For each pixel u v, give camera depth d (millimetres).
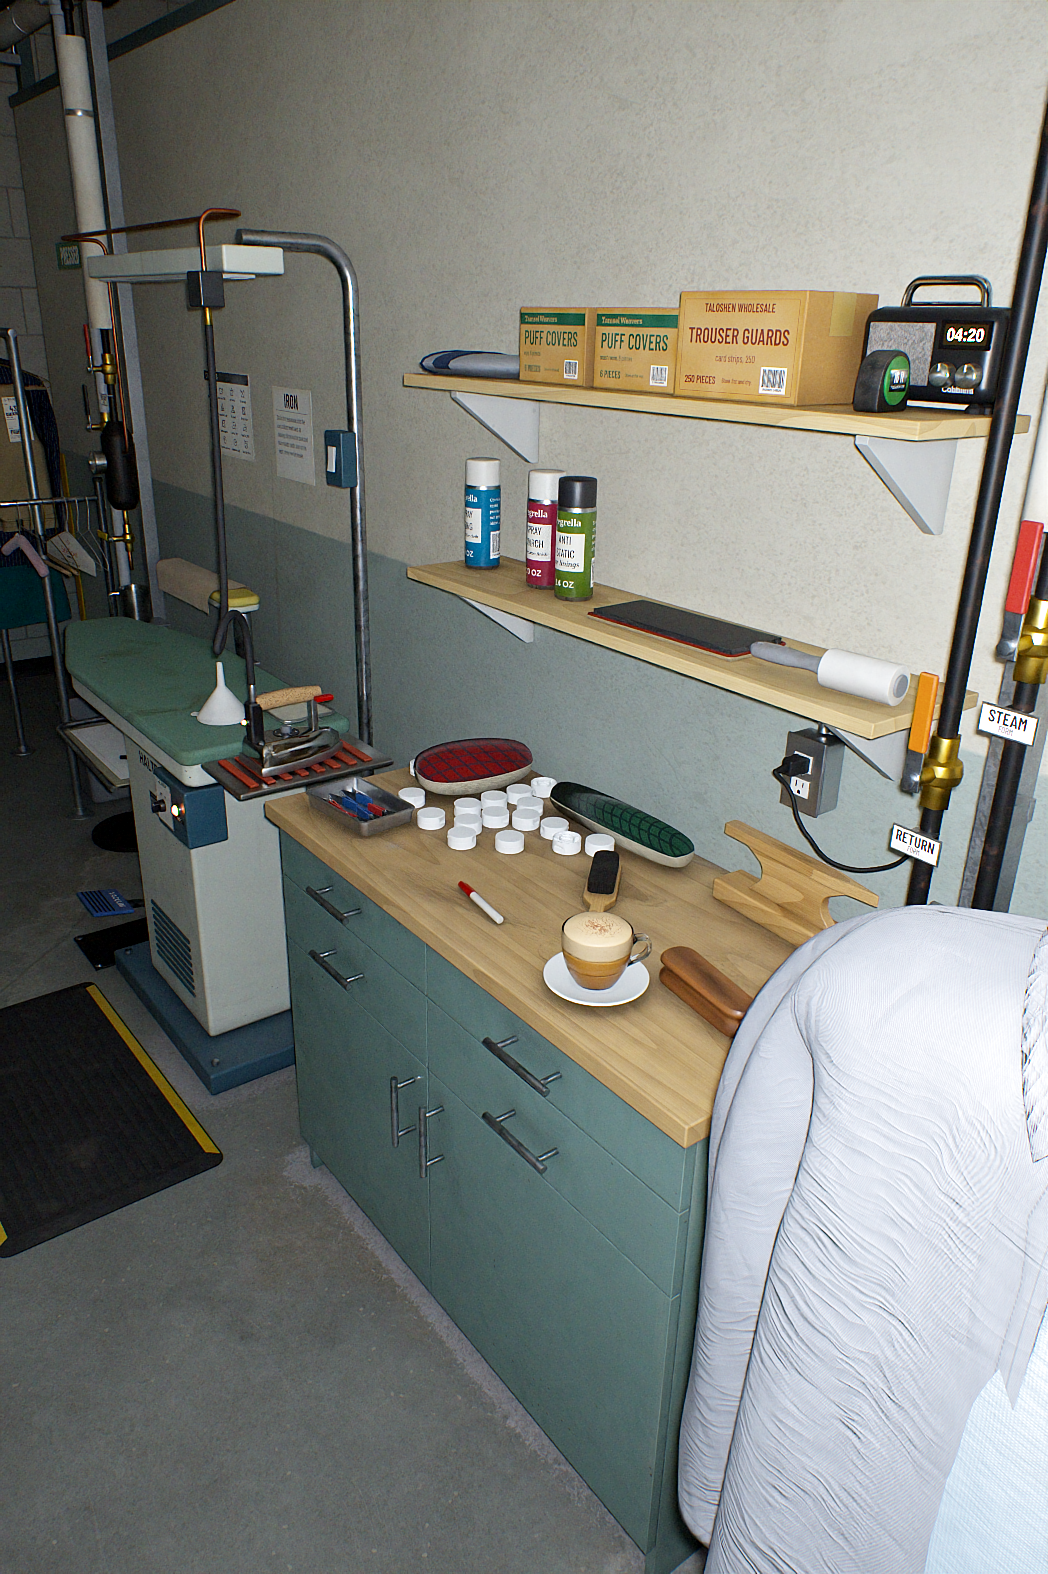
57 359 4238
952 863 1521
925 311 1304
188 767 2296
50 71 4885
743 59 1512
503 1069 1627
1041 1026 576
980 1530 618
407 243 2235
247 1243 2241
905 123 1348
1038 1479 583
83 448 4217
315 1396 1927
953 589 1431
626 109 1698
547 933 1670
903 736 1523
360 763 2284
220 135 2779
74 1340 2021
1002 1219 586
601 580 1981
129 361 3158
